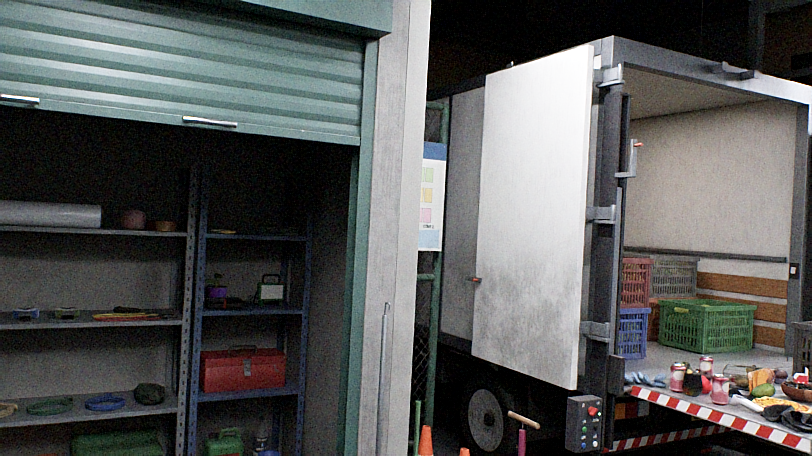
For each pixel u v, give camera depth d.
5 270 3.103
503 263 3.689
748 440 4.969
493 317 3.747
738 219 4.528
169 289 3.464
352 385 2.571
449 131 4.576
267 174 3.706
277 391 3.345
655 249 5.104
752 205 4.443
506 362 3.623
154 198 3.417
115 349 3.344
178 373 3.484
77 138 3.237
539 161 3.458
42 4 2.046
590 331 3.222
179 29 2.245
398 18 2.625
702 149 4.805
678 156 4.986
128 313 3.175
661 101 4.613
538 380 3.773
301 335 3.395
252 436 3.700
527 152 3.549
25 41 2.018
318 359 3.341
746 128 4.508
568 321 3.211
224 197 3.592
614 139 3.177
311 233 3.409
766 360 3.934
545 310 3.362
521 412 3.916
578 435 3.083
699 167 4.820
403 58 2.640
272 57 2.395
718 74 3.667
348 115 2.547
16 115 3.110
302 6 2.315
